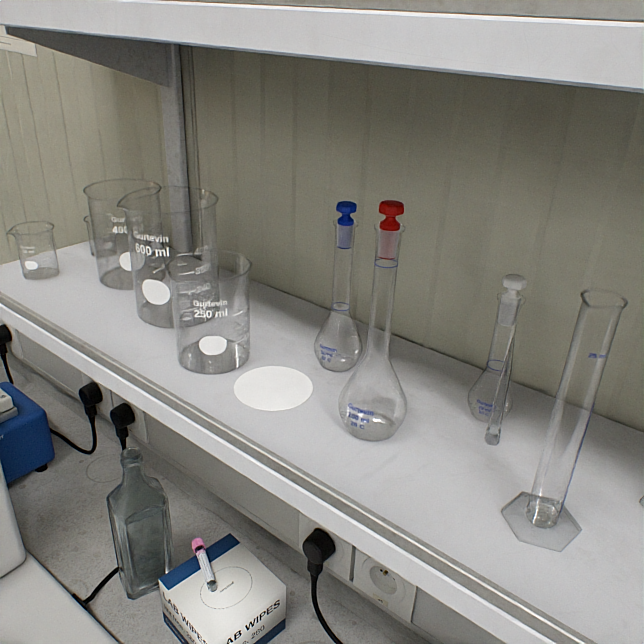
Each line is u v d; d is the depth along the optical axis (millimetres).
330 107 597
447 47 249
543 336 538
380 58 270
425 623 699
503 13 232
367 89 564
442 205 557
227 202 740
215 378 543
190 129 737
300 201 665
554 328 529
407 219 586
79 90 855
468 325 584
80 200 956
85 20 393
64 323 623
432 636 700
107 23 380
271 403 511
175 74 704
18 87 956
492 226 533
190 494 1025
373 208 607
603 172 461
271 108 645
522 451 469
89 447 1131
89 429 1178
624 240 468
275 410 503
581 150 465
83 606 799
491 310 562
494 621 347
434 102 527
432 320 608
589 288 498
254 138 675
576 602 350
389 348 603
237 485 856
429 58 256
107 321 630
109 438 1156
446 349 610
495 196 522
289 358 578
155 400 511
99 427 1166
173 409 499
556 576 365
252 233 731
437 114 529
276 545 908
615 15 210
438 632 690
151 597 853
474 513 409
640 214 455
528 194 503
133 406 965
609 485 438
